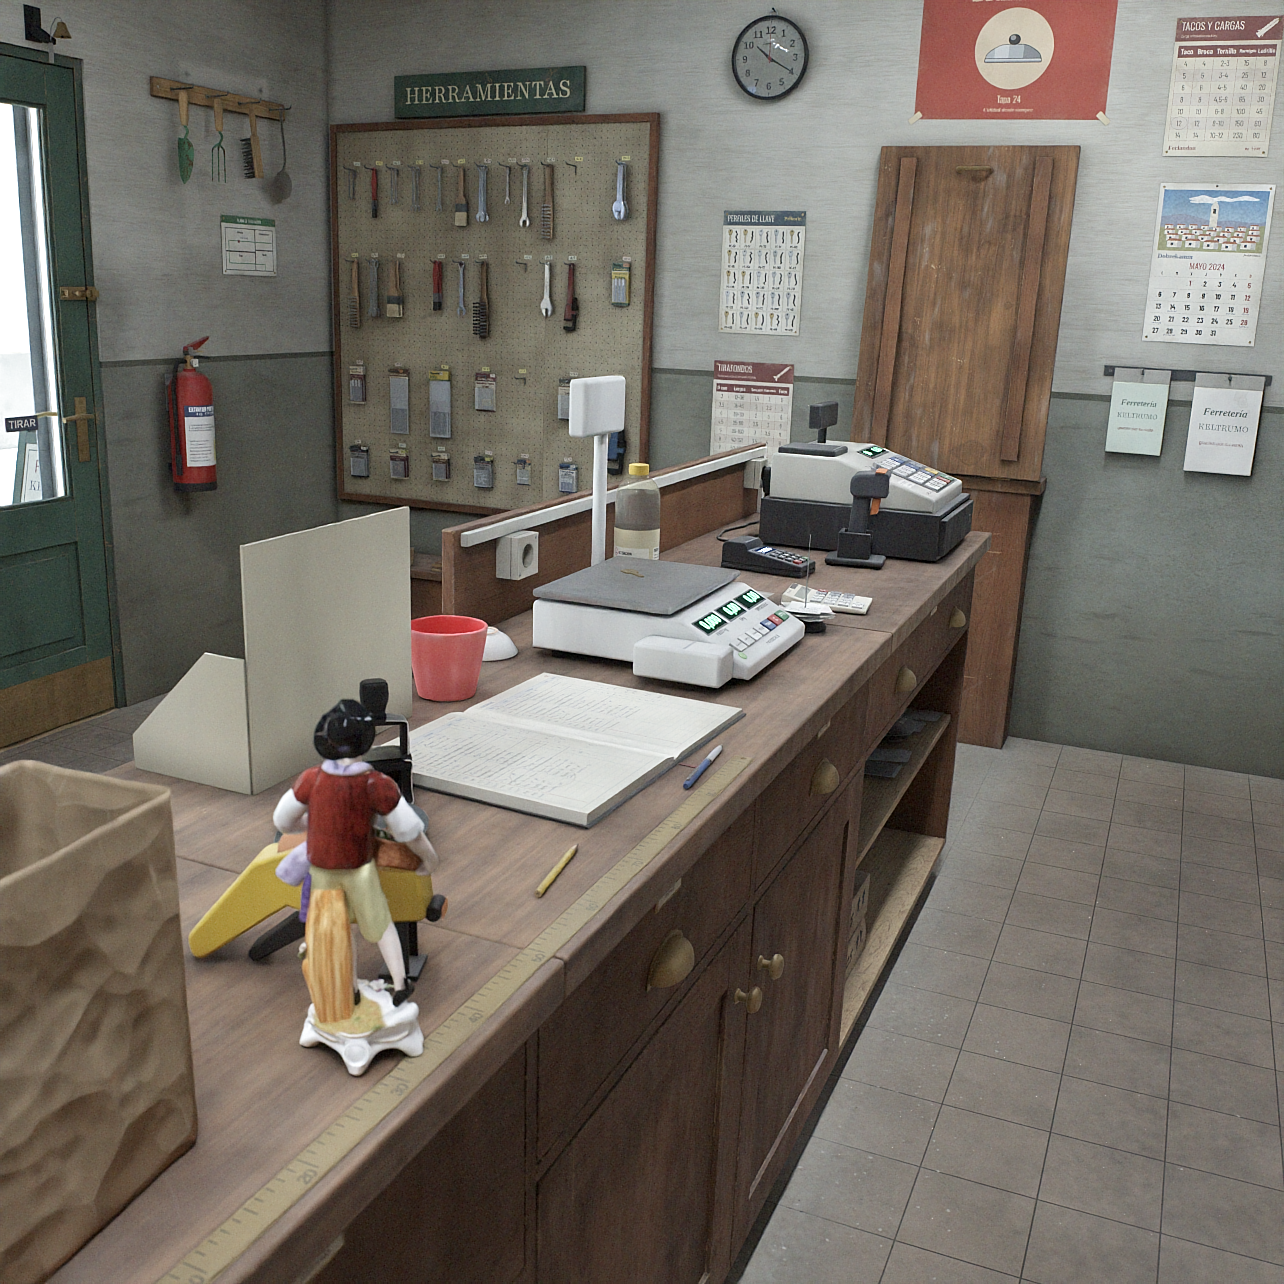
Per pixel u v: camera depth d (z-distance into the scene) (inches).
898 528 104.84
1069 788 154.73
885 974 110.08
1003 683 165.57
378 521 57.66
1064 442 161.27
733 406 178.31
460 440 196.66
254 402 188.38
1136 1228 79.45
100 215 156.79
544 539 85.25
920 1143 87.54
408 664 61.64
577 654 74.50
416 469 201.24
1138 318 154.22
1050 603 166.73
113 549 167.18
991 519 161.30
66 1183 26.23
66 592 161.34
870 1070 95.98
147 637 174.82
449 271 190.57
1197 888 128.27
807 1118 90.01
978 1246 77.71
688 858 49.94
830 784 72.39
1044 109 152.93
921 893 125.67
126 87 157.40
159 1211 28.27
